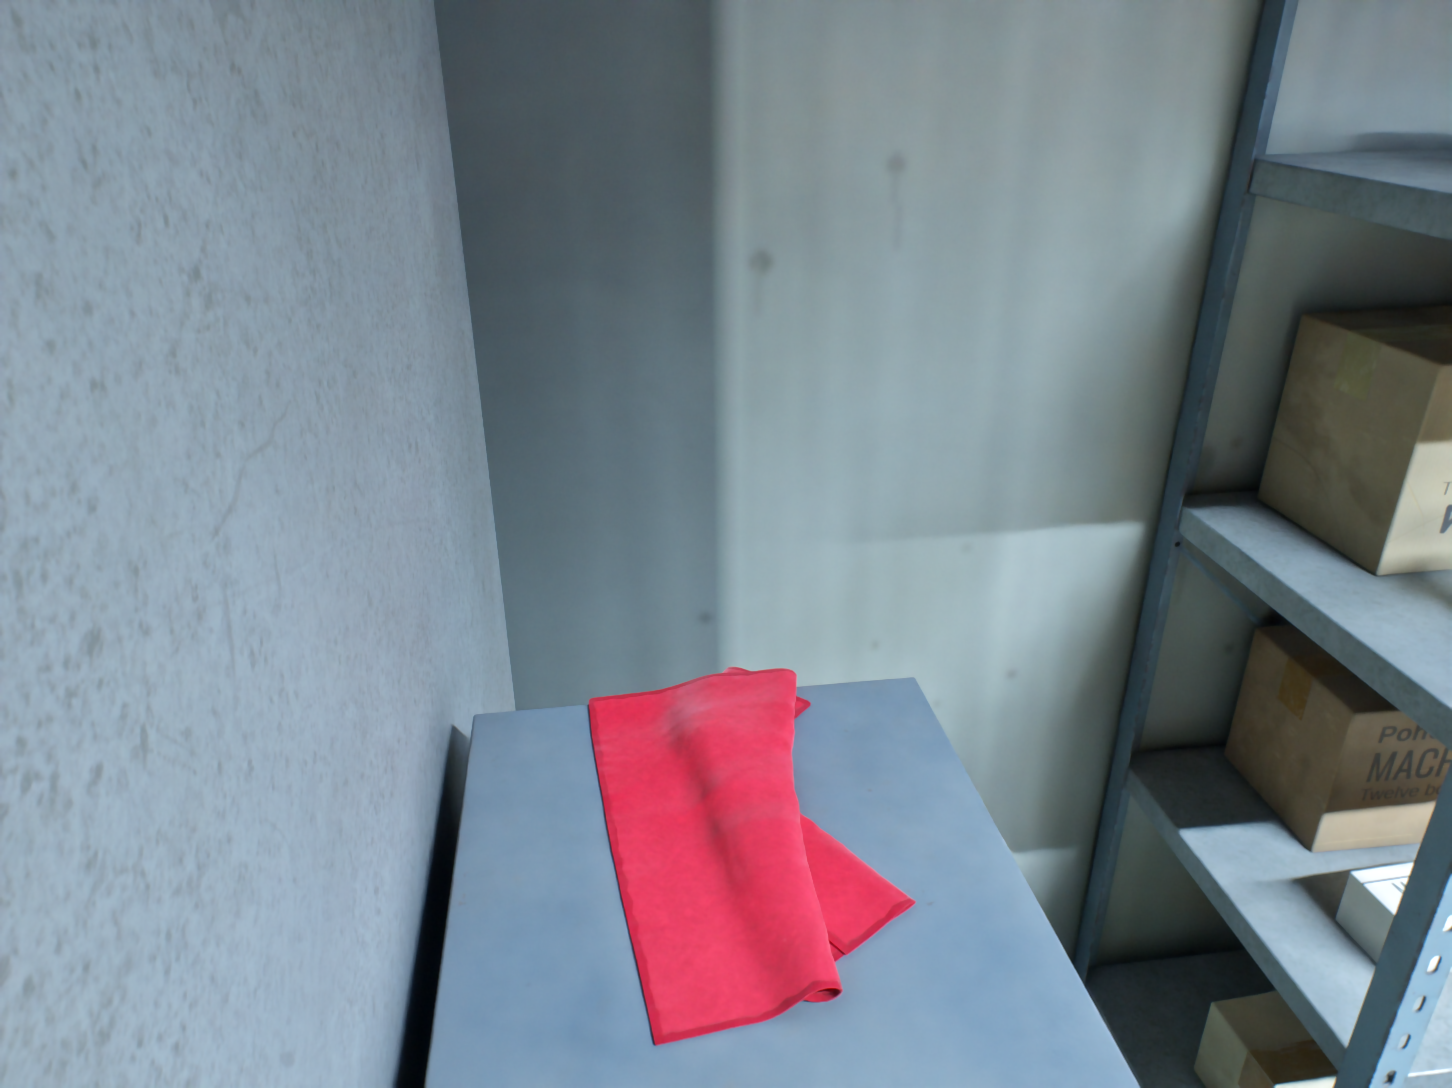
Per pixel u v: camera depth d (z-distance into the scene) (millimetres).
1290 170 1010
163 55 254
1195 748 1434
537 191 1018
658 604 1238
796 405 1153
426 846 530
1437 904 886
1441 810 875
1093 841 1511
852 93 1021
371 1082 389
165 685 229
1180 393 1215
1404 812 1241
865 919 472
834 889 489
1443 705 870
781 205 1057
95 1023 191
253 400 303
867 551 1247
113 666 206
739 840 503
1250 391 1227
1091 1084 403
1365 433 1067
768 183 1046
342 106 451
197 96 275
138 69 239
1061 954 458
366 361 463
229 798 263
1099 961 1625
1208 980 1581
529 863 508
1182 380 1208
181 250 256
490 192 1013
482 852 515
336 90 442
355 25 493
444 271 755
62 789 184
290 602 325
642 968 450
